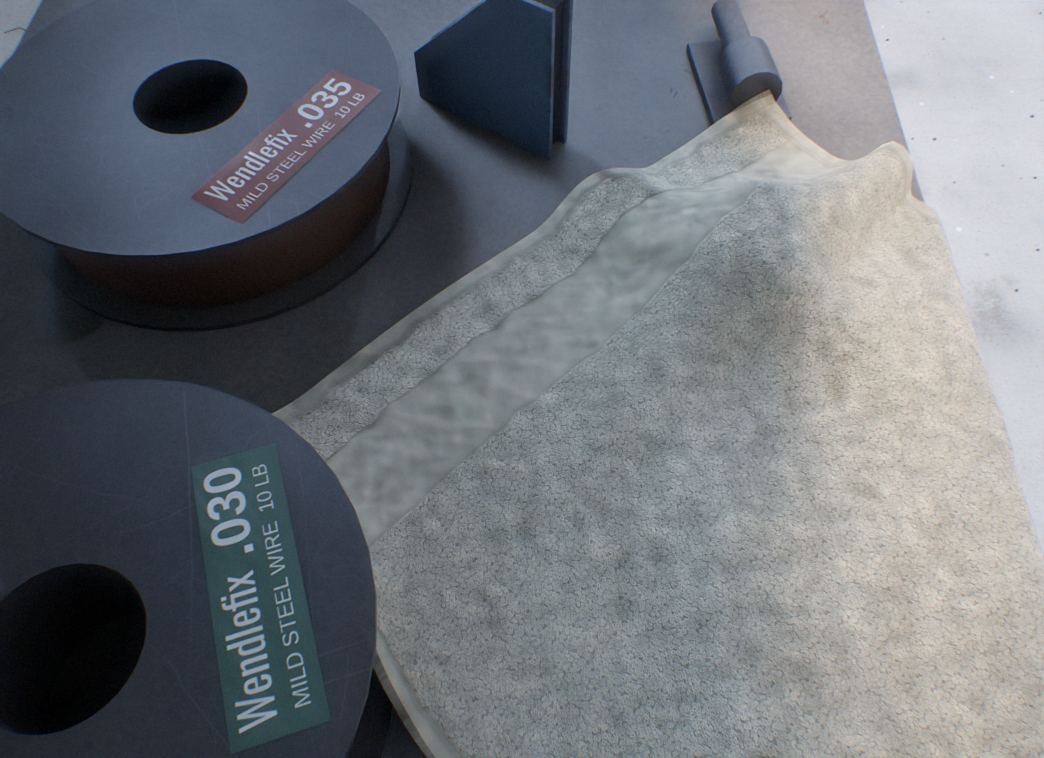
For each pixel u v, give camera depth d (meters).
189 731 0.260
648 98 0.496
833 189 0.408
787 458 0.366
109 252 0.362
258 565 0.288
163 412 0.320
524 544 0.344
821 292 0.389
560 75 0.437
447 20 0.534
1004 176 0.831
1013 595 0.332
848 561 0.342
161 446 0.312
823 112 0.489
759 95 0.467
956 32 0.949
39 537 0.293
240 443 0.313
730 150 0.466
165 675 0.269
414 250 0.434
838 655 0.322
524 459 0.365
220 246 0.364
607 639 0.325
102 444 0.313
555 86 0.438
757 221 0.392
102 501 0.301
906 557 0.342
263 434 0.315
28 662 0.303
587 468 0.361
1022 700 0.312
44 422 0.318
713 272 0.387
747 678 0.318
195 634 0.276
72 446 0.312
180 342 0.404
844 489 0.359
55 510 0.299
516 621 0.329
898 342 0.387
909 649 0.323
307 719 0.262
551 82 0.426
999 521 0.347
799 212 0.396
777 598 0.334
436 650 0.322
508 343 0.398
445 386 0.386
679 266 0.397
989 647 0.323
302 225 0.395
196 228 0.369
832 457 0.367
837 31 0.529
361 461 0.366
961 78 0.908
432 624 0.328
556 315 0.407
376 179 0.433
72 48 0.433
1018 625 0.326
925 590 0.335
